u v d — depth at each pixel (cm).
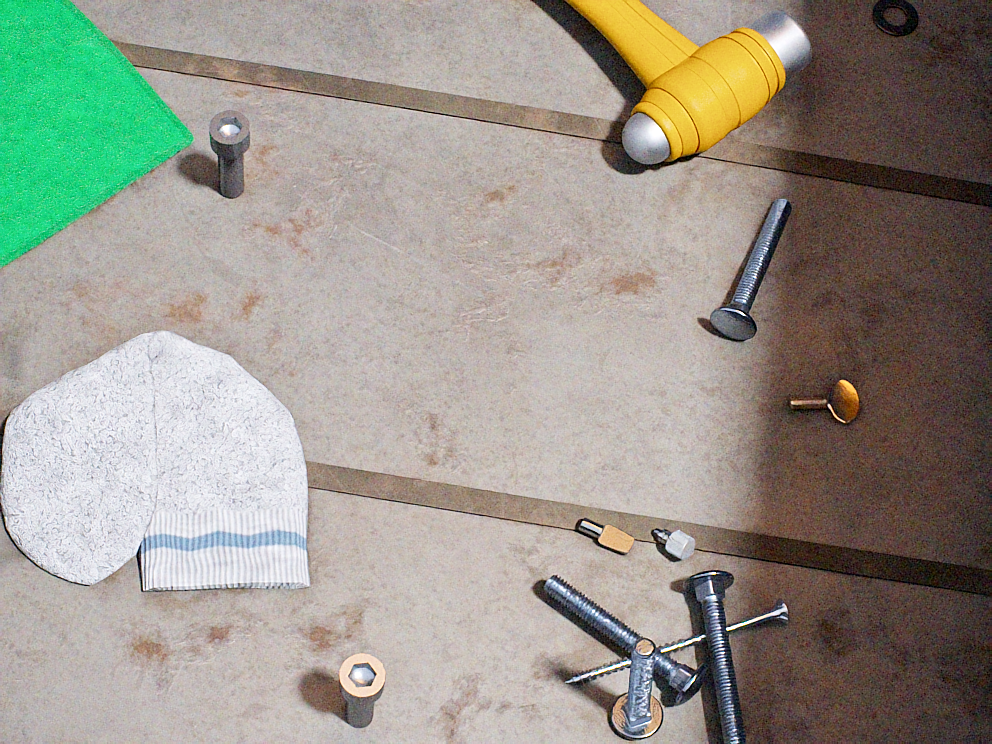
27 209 103.8
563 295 104.5
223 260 103.8
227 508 97.3
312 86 108.3
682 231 106.6
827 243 107.0
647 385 102.8
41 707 93.6
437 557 98.2
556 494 100.1
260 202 105.4
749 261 105.0
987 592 99.5
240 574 96.0
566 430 101.5
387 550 98.2
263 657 95.5
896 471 102.0
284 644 95.9
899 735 96.4
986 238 107.9
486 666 96.2
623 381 102.8
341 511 98.8
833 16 113.0
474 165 107.3
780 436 102.3
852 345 104.7
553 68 110.1
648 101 105.8
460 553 98.4
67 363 100.8
